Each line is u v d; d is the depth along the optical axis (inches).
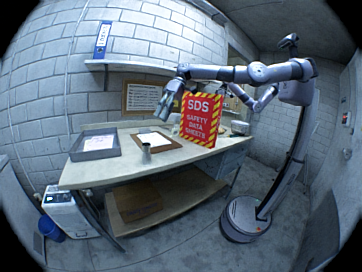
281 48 17.54
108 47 22.38
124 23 21.24
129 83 29.87
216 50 44.96
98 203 34.28
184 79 17.43
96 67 20.23
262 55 71.32
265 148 85.10
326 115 37.90
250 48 61.76
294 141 22.43
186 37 34.64
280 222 31.01
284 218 32.33
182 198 40.18
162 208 34.02
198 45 38.86
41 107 15.11
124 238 26.27
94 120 27.55
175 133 31.61
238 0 24.33
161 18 26.40
